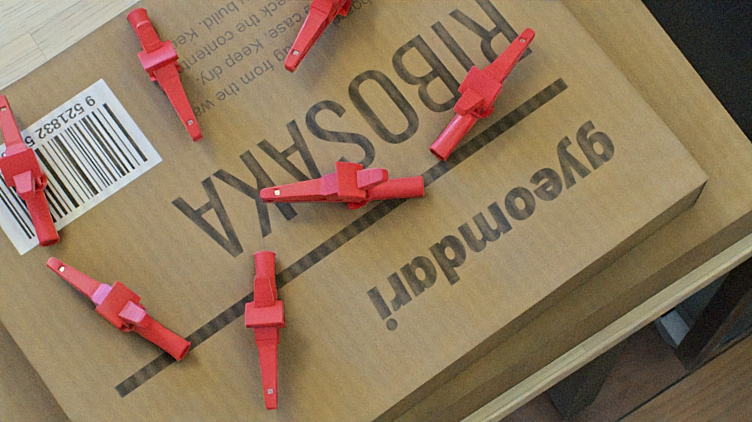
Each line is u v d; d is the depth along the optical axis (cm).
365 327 94.2
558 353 107.1
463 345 93.7
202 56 99.0
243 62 98.8
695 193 98.0
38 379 99.4
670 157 96.5
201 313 94.6
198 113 98.0
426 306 94.4
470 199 96.1
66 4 116.9
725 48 145.5
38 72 99.0
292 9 99.7
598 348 109.2
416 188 95.2
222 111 98.0
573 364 108.9
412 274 95.0
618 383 183.1
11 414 98.9
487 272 94.9
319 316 94.4
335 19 99.5
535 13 99.3
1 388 99.3
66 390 93.5
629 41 104.6
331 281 95.0
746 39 145.7
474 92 94.8
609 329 109.5
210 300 94.8
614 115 97.3
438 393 98.6
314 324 94.3
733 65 145.0
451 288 94.7
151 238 95.9
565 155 96.7
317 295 94.8
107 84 98.6
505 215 95.8
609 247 95.1
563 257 95.0
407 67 98.6
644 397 182.6
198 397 93.2
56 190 96.8
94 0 117.0
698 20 146.3
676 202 95.8
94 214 96.3
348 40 99.1
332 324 94.3
